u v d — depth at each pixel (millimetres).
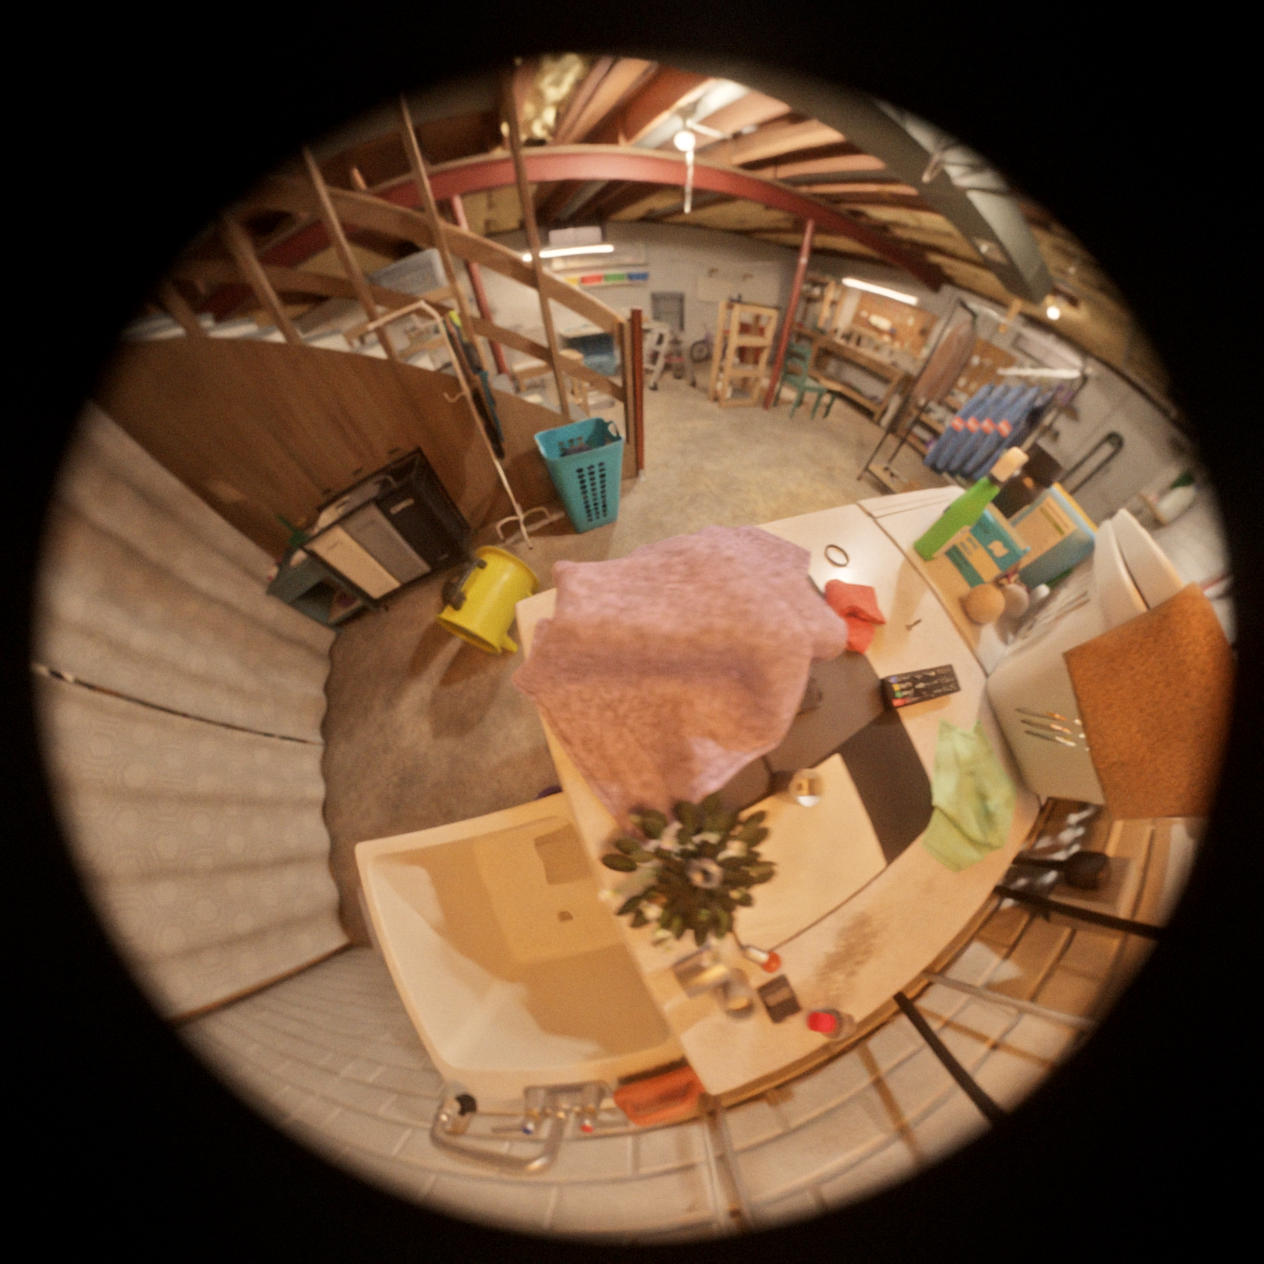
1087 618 108
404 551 1316
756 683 229
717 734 255
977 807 198
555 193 905
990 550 293
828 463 2133
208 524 564
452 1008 250
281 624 1068
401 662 1413
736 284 2546
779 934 188
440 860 478
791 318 1598
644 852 192
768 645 207
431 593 1612
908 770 244
